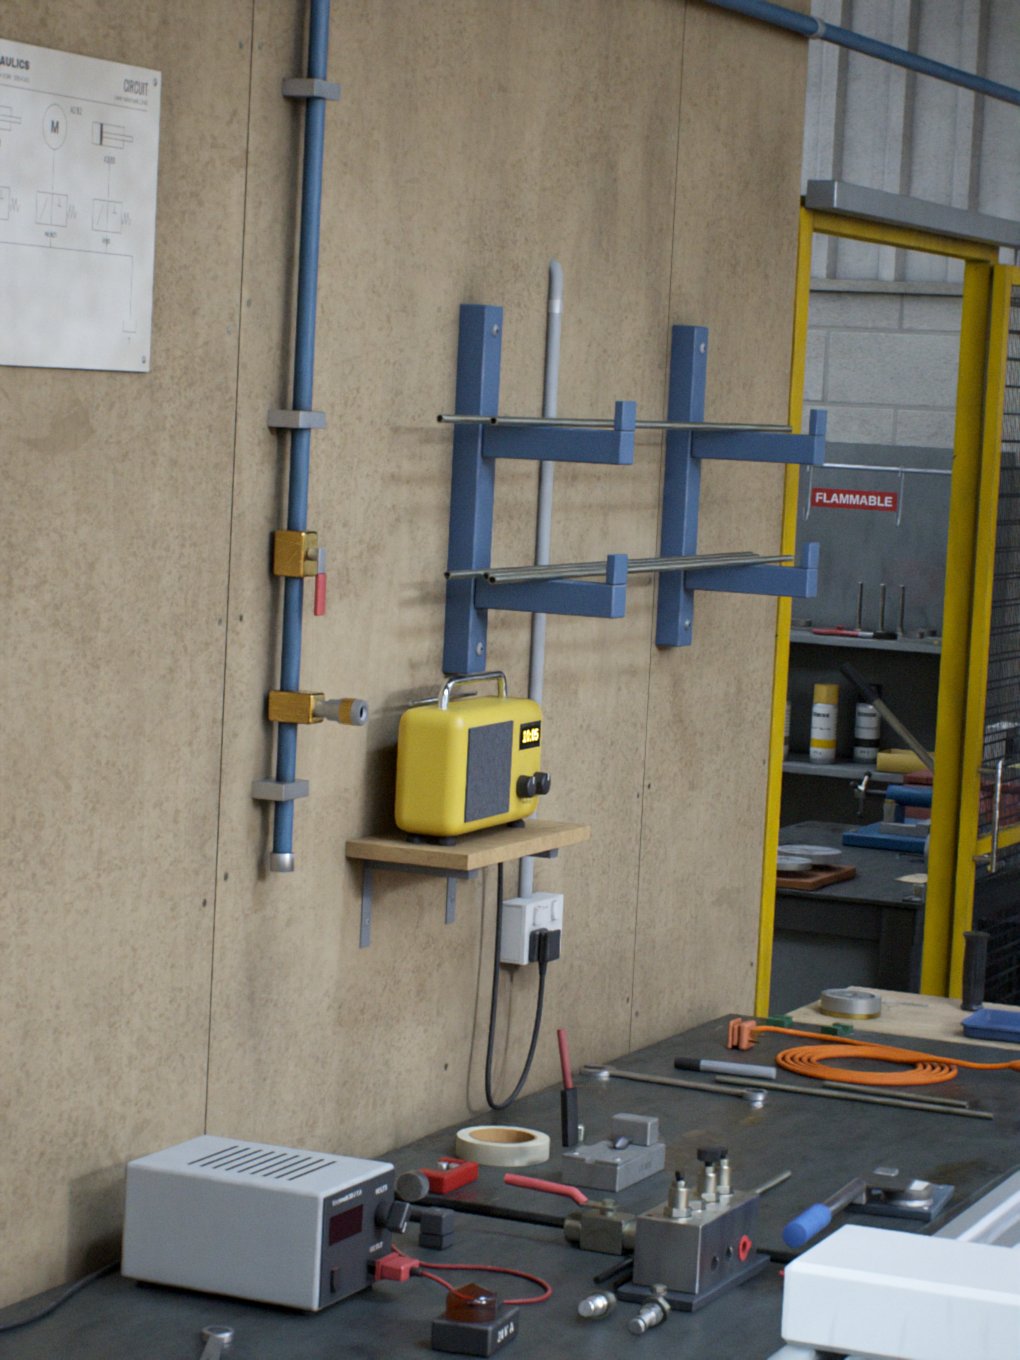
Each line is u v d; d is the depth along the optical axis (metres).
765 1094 4.469
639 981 4.795
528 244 4.255
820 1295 0.637
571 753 4.509
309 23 3.657
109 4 3.323
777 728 5.317
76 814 3.389
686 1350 3.283
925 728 9.134
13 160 3.184
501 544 4.255
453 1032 4.242
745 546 5.038
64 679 3.348
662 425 4.413
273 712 3.713
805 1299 0.638
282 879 3.797
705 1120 4.329
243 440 3.636
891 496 9.135
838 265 9.195
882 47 5.302
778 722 5.319
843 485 9.189
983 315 6.158
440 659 4.121
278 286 3.678
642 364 4.622
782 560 4.790
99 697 3.411
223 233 3.561
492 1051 4.274
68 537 3.334
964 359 6.177
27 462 3.256
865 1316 0.634
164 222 3.451
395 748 4.029
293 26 3.662
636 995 4.789
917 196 9.093
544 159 4.278
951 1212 3.921
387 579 3.974
